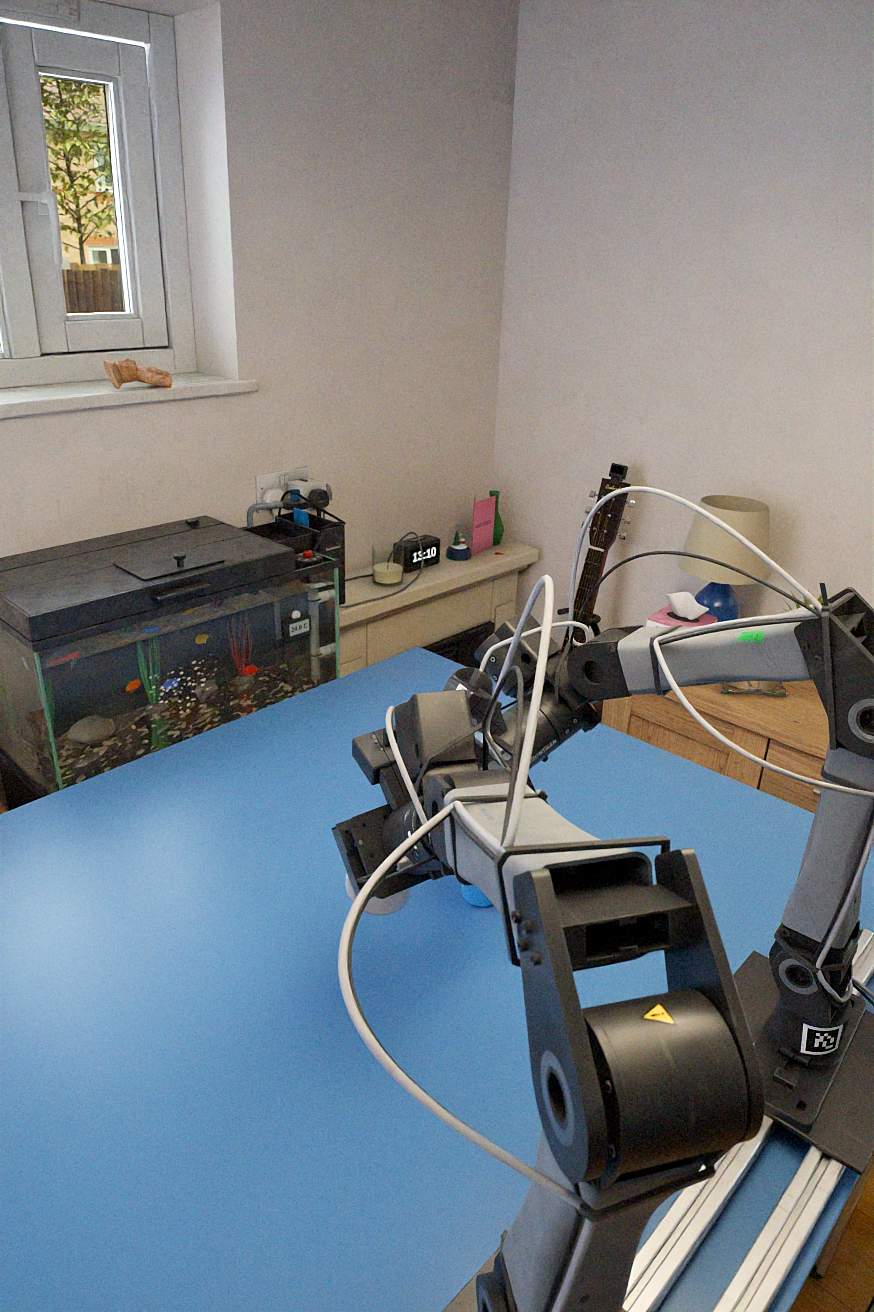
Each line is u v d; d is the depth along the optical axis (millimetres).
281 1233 687
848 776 686
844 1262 1484
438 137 1960
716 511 1788
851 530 1826
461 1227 697
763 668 702
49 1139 752
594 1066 328
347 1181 730
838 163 1633
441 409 2258
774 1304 644
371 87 1790
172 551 1541
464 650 2368
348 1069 835
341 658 2055
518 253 2211
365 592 2055
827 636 644
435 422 2257
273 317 1808
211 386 1730
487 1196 722
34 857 1110
